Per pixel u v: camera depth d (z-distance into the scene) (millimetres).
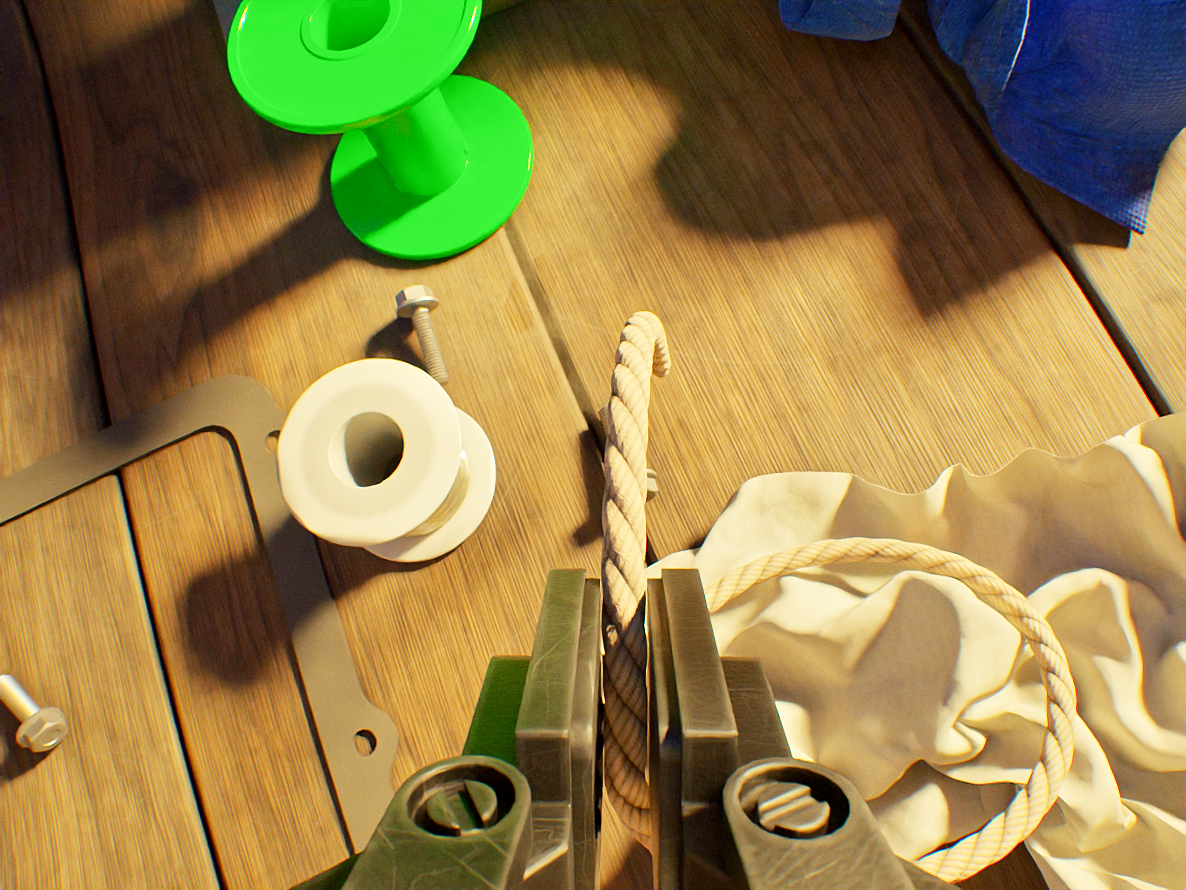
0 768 234
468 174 258
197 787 225
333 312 257
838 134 248
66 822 227
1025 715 177
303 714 226
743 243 243
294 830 217
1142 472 176
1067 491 198
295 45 200
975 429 219
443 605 228
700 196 249
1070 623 189
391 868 60
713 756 72
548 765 74
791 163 247
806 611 195
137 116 293
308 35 200
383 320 254
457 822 66
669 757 74
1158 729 172
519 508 232
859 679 196
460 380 245
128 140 290
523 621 223
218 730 228
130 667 237
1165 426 189
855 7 231
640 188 253
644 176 254
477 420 241
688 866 69
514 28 276
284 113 193
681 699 77
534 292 460
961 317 227
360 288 258
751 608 209
